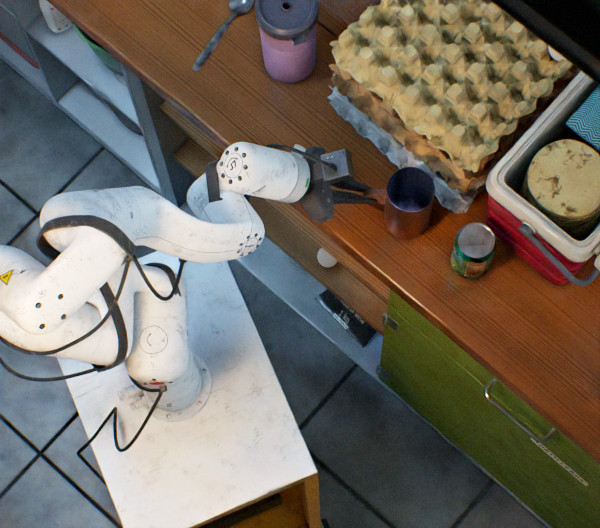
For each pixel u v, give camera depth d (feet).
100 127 11.489
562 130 8.116
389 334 9.587
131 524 8.163
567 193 7.634
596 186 7.640
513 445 9.503
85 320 7.051
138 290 7.459
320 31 8.685
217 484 8.215
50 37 10.329
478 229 7.948
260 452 8.261
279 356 11.342
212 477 8.227
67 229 6.691
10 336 6.940
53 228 6.713
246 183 7.229
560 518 10.173
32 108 11.957
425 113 7.726
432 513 10.985
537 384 8.071
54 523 11.018
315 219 7.702
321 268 10.163
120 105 10.175
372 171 8.435
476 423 9.772
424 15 7.948
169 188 10.989
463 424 10.074
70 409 11.258
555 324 8.163
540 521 10.954
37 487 11.096
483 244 7.923
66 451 11.168
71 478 11.110
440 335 8.681
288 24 7.962
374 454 11.117
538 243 7.604
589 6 3.838
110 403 8.355
